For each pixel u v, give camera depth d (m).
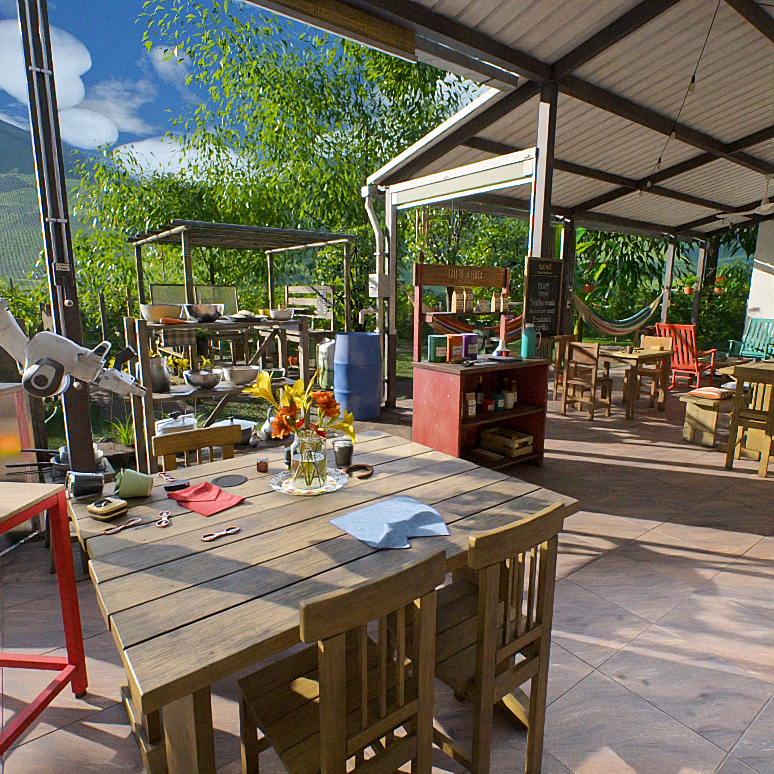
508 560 1.247
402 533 1.325
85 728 1.652
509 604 1.271
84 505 1.519
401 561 1.209
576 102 4.692
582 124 5.155
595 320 8.686
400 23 3.207
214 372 3.089
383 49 3.216
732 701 1.782
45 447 3.996
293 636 0.968
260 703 1.193
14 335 1.439
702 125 5.526
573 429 5.371
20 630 2.126
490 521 1.426
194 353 6.326
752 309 10.235
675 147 6.039
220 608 1.024
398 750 1.106
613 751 1.583
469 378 4.203
